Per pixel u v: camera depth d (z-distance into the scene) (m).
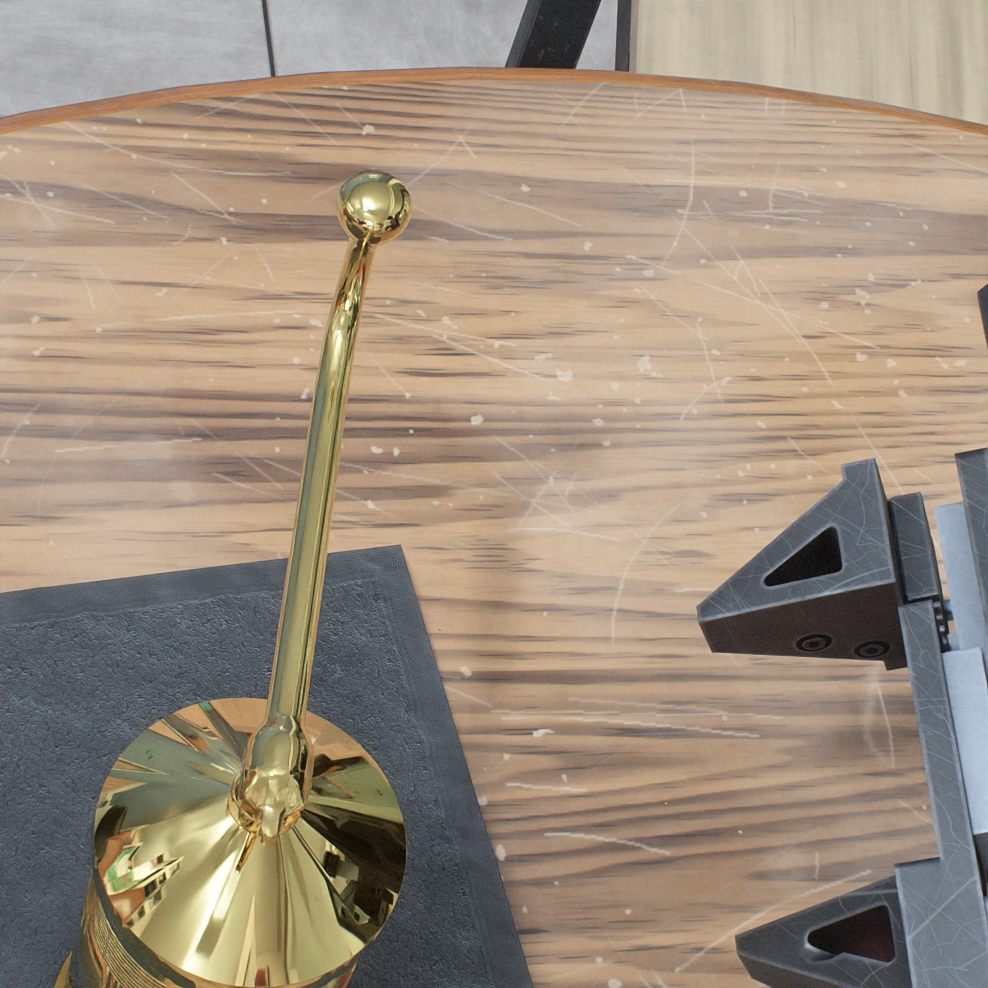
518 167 0.818
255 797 0.486
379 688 0.691
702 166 0.838
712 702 0.720
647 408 0.774
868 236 0.839
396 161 0.806
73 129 0.781
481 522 0.735
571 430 0.762
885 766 0.722
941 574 0.766
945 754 0.482
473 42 1.913
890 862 0.704
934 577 0.550
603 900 0.675
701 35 1.120
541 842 0.681
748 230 0.827
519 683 0.707
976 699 0.488
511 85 0.838
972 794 0.479
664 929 0.675
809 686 0.731
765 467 0.773
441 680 0.697
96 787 0.653
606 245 0.808
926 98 1.133
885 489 0.779
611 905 0.675
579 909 0.672
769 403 0.787
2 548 0.691
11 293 0.740
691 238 0.819
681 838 0.692
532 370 0.772
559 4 1.450
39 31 1.813
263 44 1.859
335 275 0.774
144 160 0.781
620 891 0.678
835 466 0.780
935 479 0.787
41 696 0.664
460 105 0.827
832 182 0.849
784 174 0.845
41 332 0.735
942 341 0.820
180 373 0.739
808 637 0.551
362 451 0.739
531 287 0.790
